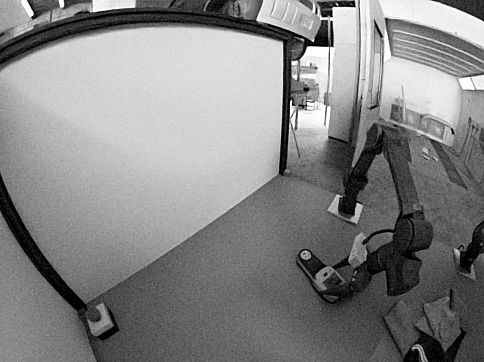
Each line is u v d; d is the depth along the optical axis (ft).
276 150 2.991
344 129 11.521
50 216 0.878
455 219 4.486
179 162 1.718
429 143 13.542
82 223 1.113
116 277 1.454
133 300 1.363
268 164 2.931
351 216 2.203
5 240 0.446
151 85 1.273
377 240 1.834
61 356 0.427
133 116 1.249
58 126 0.815
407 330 0.801
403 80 16.357
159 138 1.486
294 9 5.107
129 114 1.219
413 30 6.218
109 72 0.985
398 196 0.918
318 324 1.184
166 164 1.616
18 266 0.496
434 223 4.723
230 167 2.286
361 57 8.714
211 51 1.558
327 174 8.410
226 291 1.533
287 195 2.748
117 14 0.791
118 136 1.204
